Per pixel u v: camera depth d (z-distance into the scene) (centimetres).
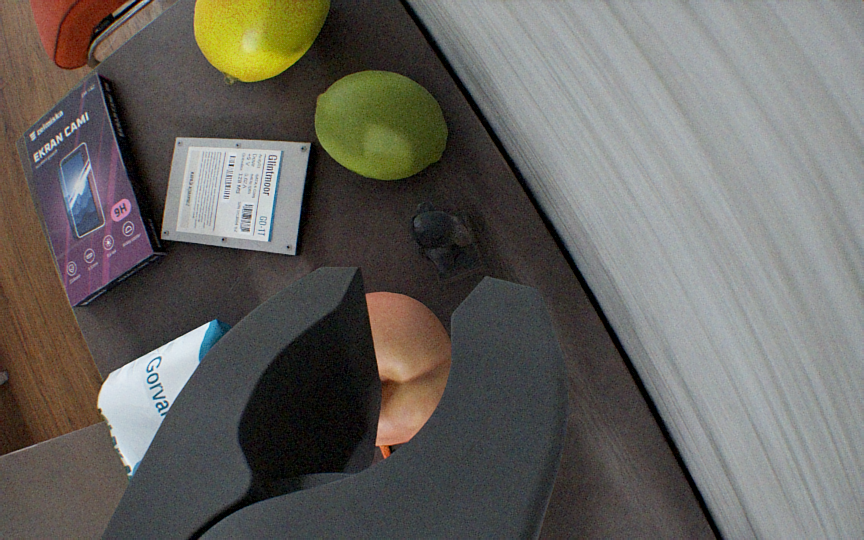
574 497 27.5
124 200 29.5
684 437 24.2
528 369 10.0
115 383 25.9
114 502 103.2
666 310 16.3
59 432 119.3
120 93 31.5
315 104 29.8
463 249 27.5
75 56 75.5
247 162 29.1
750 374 11.7
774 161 6.6
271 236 28.8
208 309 30.3
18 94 124.1
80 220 29.9
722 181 8.4
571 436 27.6
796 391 9.5
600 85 11.3
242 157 29.2
